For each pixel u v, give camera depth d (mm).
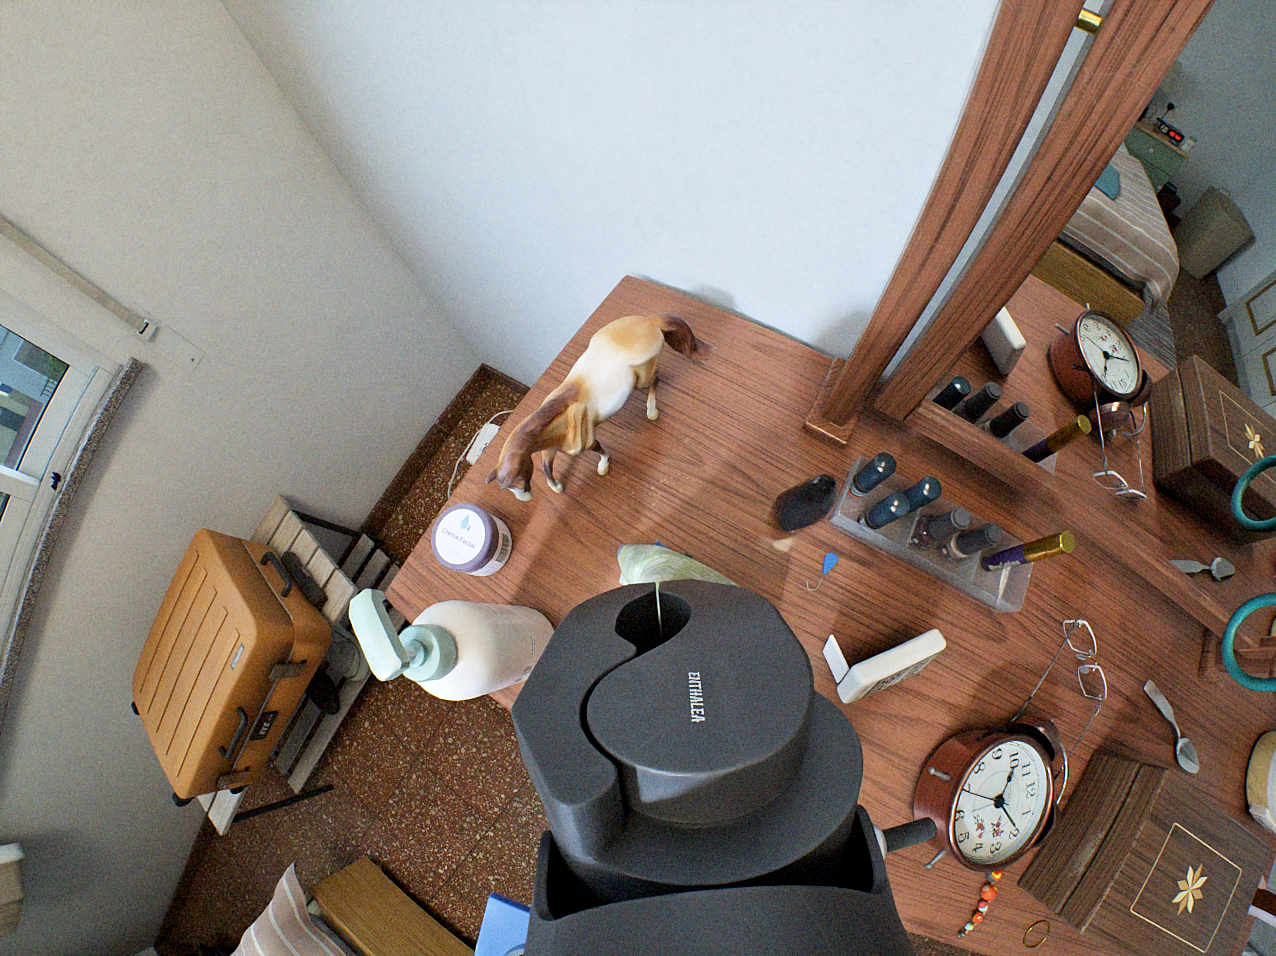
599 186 406
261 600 608
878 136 209
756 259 382
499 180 478
